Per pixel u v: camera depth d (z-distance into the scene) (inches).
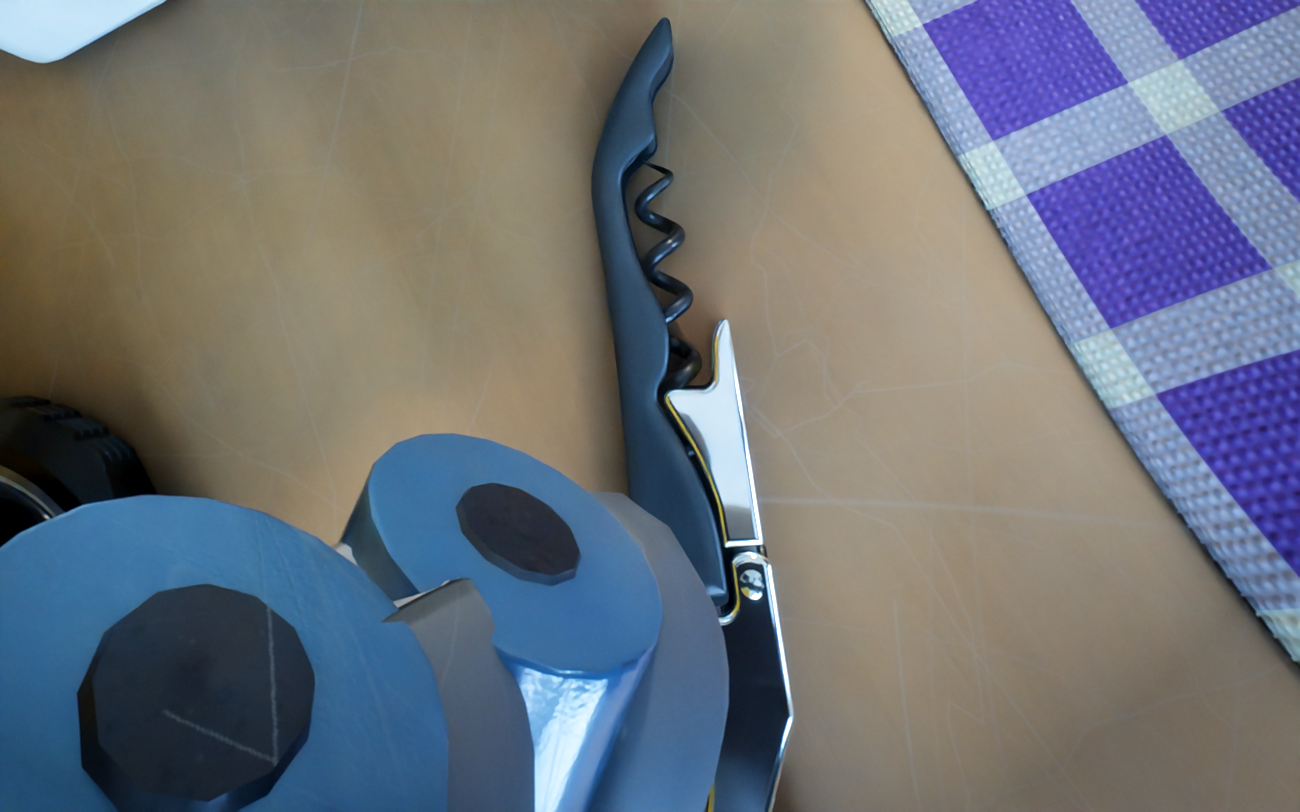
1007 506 5.04
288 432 5.77
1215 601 4.82
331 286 6.04
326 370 5.86
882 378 5.35
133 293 6.23
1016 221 5.47
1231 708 4.72
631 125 5.57
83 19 6.45
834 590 5.03
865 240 5.62
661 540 2.70
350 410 5.75
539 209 5.99
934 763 4.76
